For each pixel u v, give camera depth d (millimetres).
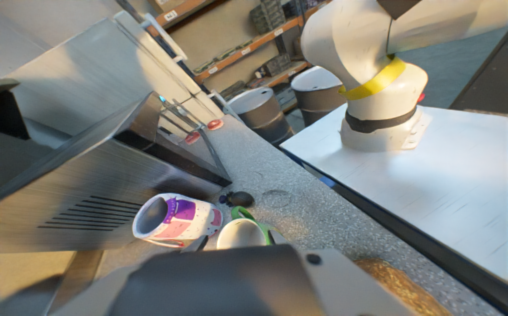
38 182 197
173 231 230
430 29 161
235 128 611
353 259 201
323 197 274
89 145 208
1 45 748
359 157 386
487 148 290
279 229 266
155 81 598
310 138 507
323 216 252
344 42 206
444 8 144
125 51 509
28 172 293
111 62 514
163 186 291
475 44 1482
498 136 296
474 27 150
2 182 377
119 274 57
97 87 543
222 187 376
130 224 330
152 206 273
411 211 271
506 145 281
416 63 1647
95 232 304
